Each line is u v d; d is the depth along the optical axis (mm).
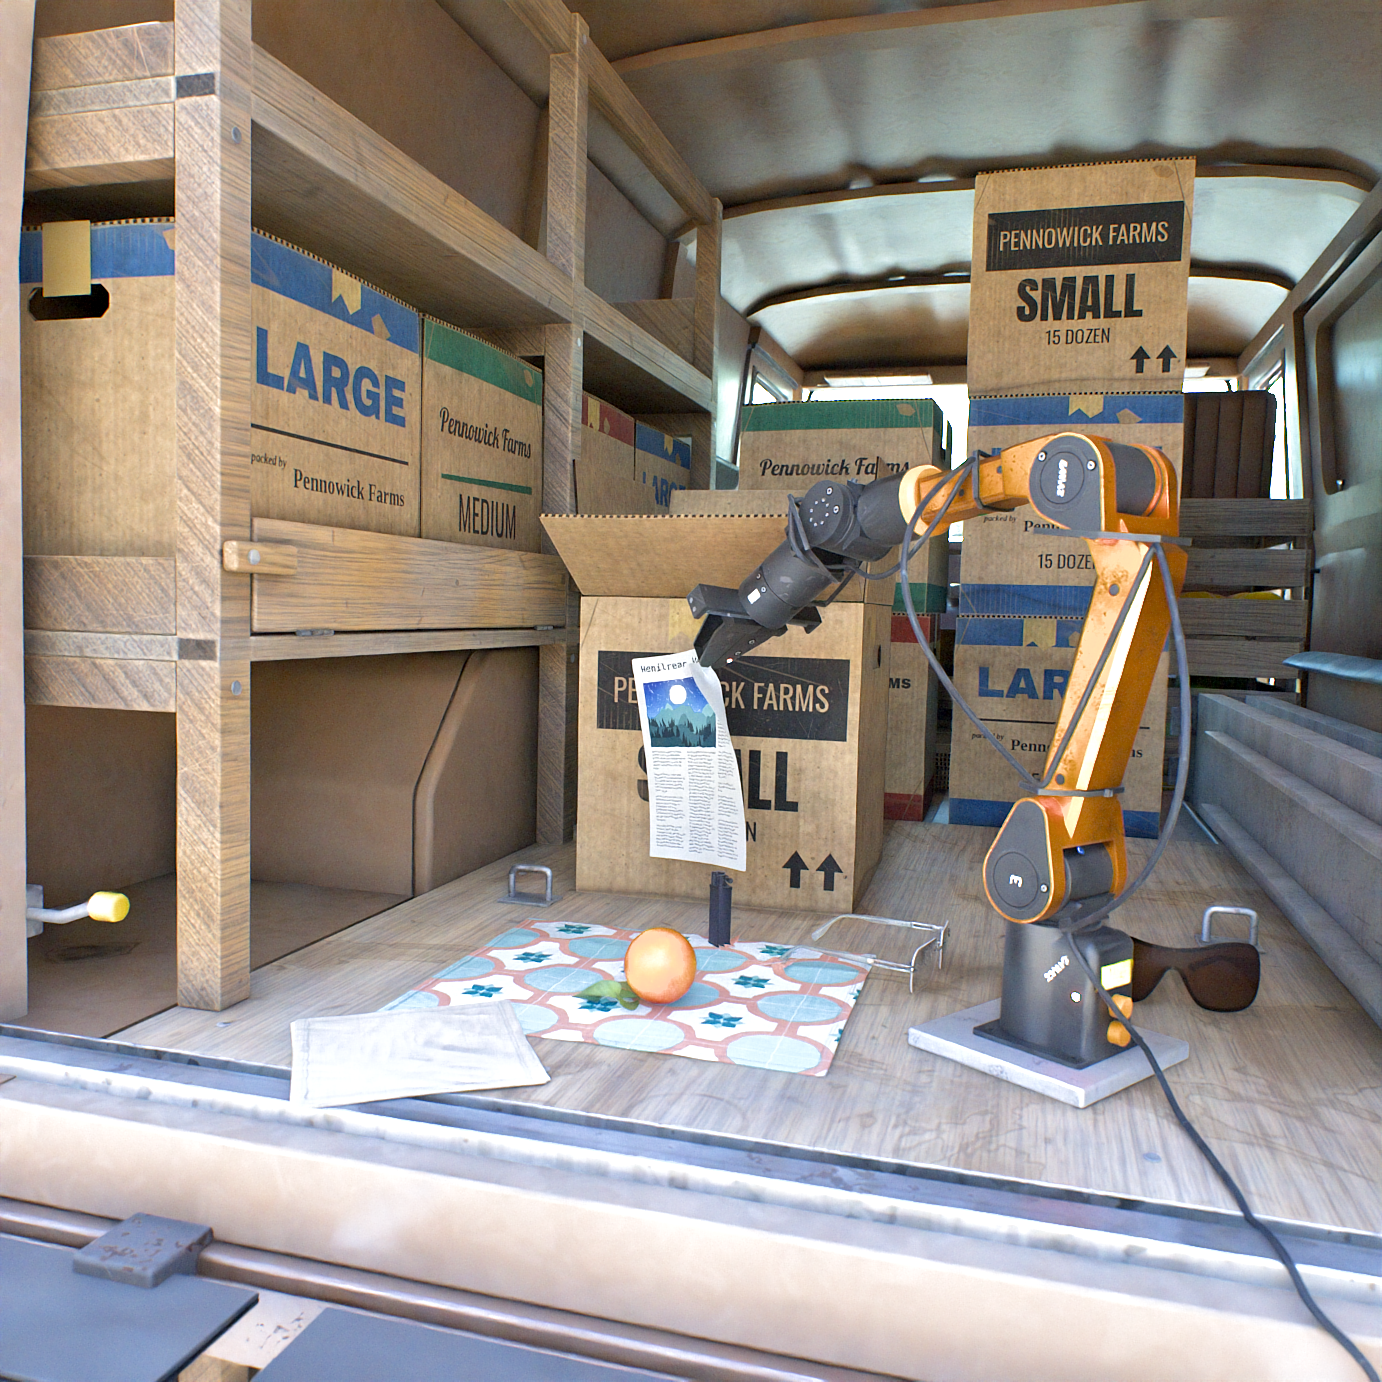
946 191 2745
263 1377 620
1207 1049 900
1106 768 836
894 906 1314
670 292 2941
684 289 3115
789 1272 642
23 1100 788
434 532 1293
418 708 1425
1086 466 796
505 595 1390
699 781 1208
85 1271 708
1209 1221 656
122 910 919
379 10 1662
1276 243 3044
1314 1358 570
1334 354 3059
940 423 1951
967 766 1867
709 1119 754
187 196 888
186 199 889
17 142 898
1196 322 3922
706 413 2231
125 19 1242
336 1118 753
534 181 2179
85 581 934
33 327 1001
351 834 1373
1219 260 3252
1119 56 2130
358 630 1156
